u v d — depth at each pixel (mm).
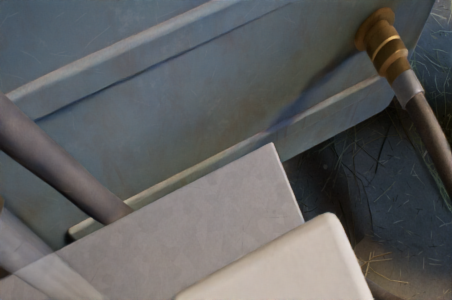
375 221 785
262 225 333
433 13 955
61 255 331
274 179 347
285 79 485
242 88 460
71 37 313
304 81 507
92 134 405
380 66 462
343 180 818
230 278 135
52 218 482
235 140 538
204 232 333
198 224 336
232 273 136
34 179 416
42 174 264
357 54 516
